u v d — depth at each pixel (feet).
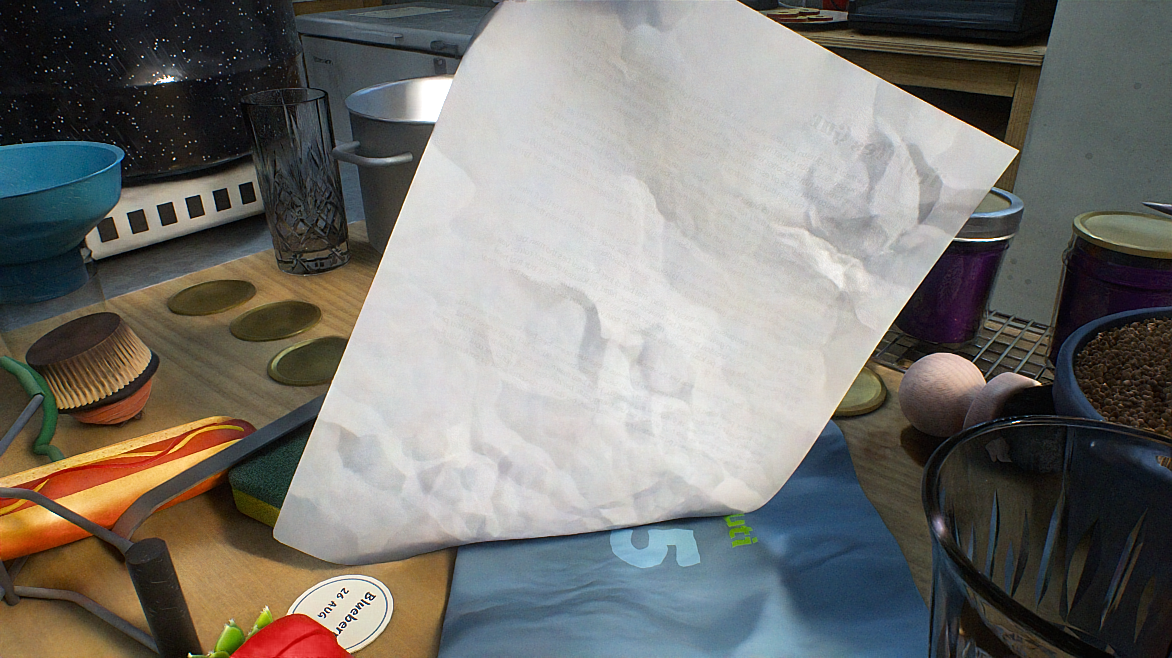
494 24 0.994
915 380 1.503
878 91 0.975
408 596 1.218
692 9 0.944
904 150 1.010
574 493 1.170
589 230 1.079
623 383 1.136
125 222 2.322
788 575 1.188
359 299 2.165
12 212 1.485
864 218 1.057
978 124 6.192
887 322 1.127
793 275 1.095
